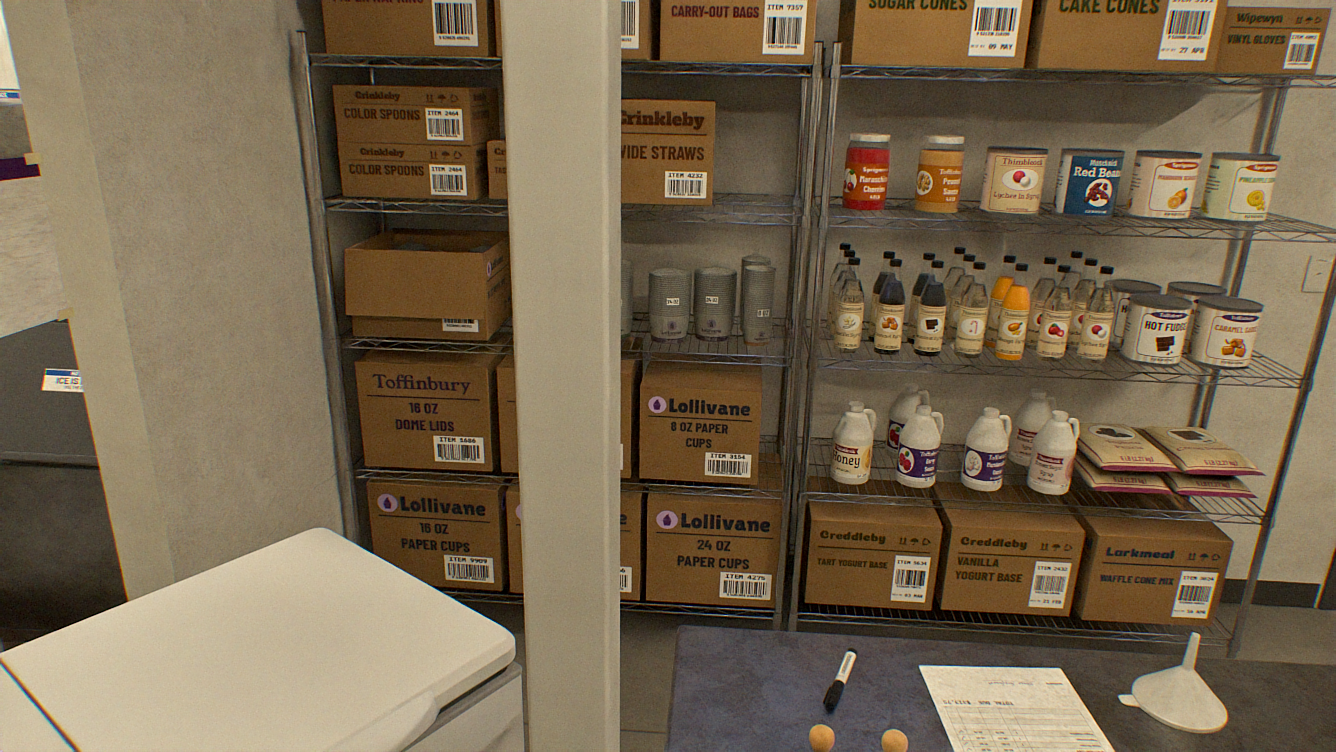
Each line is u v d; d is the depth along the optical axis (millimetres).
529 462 516
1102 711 1243
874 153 2361
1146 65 2211
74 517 2388
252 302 2190
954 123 2686
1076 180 2345
